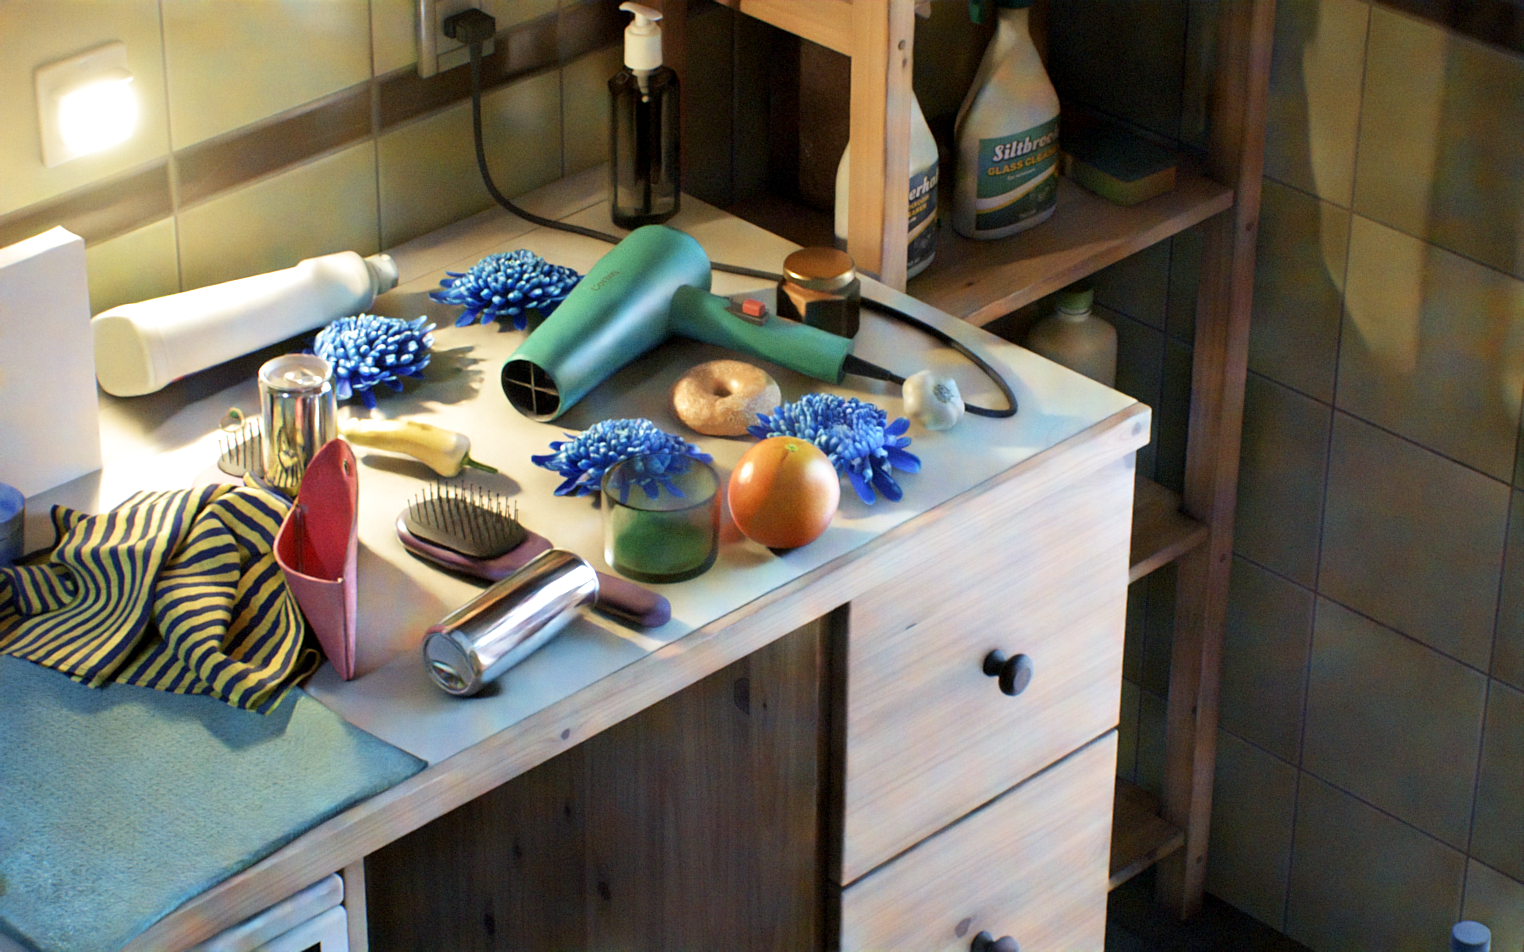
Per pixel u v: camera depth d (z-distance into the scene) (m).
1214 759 3.839
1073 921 3.175
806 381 3.008
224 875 2.439
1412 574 3.599
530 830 3.179
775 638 2.745
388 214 3.186
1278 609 3.741
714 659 2.704
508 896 3.238
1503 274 3.399
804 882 2.935
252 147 3.054
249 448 2.868
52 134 2.894
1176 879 3.897
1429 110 3.391
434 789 2.543
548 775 3.132
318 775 2.534
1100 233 3.429
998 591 2.926
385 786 2.527
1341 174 3.489
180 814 2.497
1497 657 3.560
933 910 3.021
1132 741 3.957
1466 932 3.431
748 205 3.470
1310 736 3.771
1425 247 3.450
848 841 2.905
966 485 2.873
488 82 3.213
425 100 3.169
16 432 2.814
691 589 2.745
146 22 2.932
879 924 2.975
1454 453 3.510
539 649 2.676
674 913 3.073
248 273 3.100
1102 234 3.427
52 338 2.805
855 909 2.944
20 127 2.882
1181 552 3.667
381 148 3.154
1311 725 3.765
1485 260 3.406
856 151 3.149
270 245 3.106
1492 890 3.668
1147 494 3.735
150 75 2.953
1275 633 3.755
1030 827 3.077
